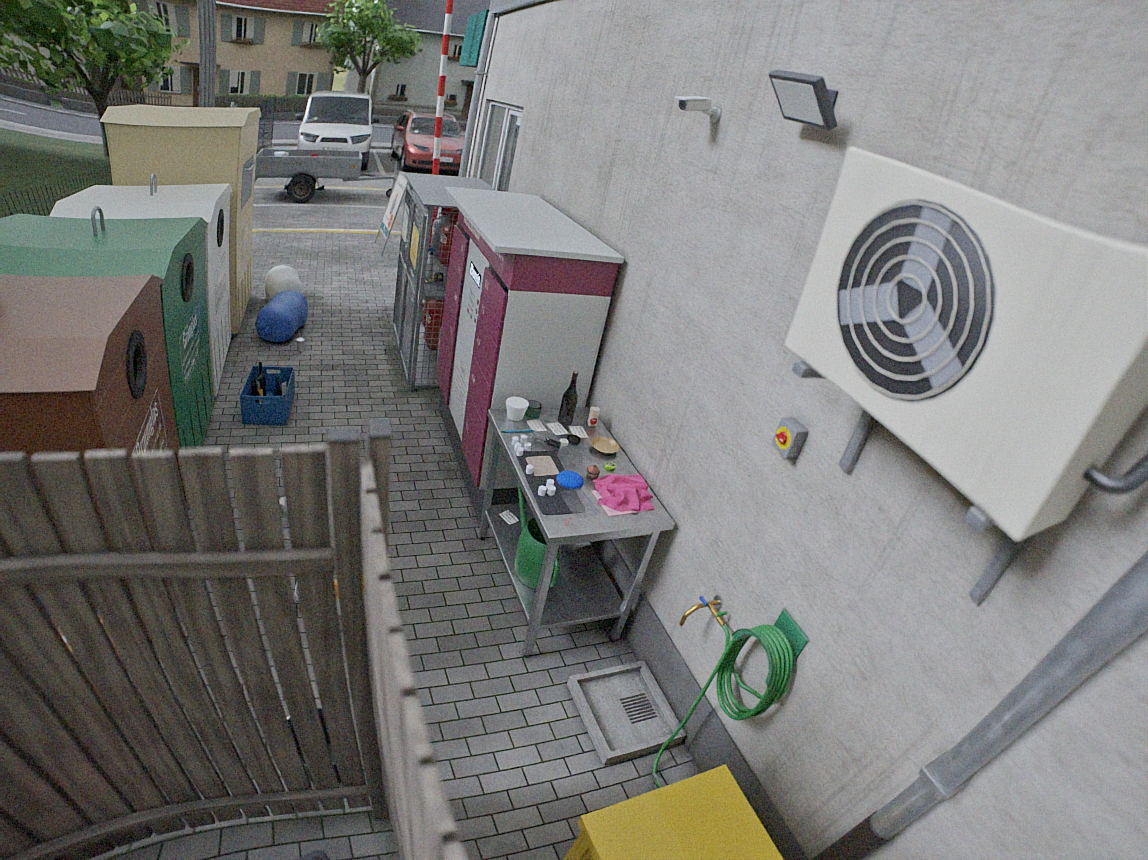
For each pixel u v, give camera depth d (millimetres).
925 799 1273
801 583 1953
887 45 1440
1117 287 723
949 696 1356
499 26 5172
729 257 2271
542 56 4077
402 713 732
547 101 3991
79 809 1394
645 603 2921
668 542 2744
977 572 1318
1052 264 817
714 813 1699
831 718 1775
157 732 1322
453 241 3983
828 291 1349
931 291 1076
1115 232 968
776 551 2076
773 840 1953
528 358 3155
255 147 4946
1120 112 951
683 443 2618
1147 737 940
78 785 1322
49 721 1158
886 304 1184
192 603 1139
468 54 5928
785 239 1977
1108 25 968
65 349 1608
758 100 2021
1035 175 1107
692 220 2483
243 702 1373
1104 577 1003
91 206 3060
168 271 2513
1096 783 1008
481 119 5678
